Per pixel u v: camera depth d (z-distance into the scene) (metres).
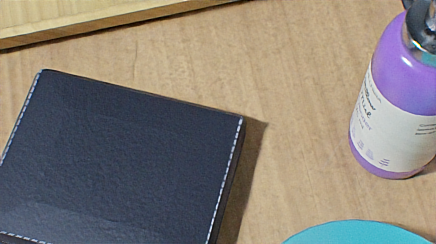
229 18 0.449
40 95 0.407
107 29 0.445
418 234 0.393
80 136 0.396
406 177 0.401
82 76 0.416
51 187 0.384
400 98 0.334
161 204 0.380
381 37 0.337
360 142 0.389
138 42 0.442
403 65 0.323
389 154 0.377
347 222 0.372
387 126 0.357
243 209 0.398
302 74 0.433
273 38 0.443
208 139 0.396
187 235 0.374
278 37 0.443
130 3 0.427
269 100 0.426
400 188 0.403
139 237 0.373
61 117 0.401
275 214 0.397
